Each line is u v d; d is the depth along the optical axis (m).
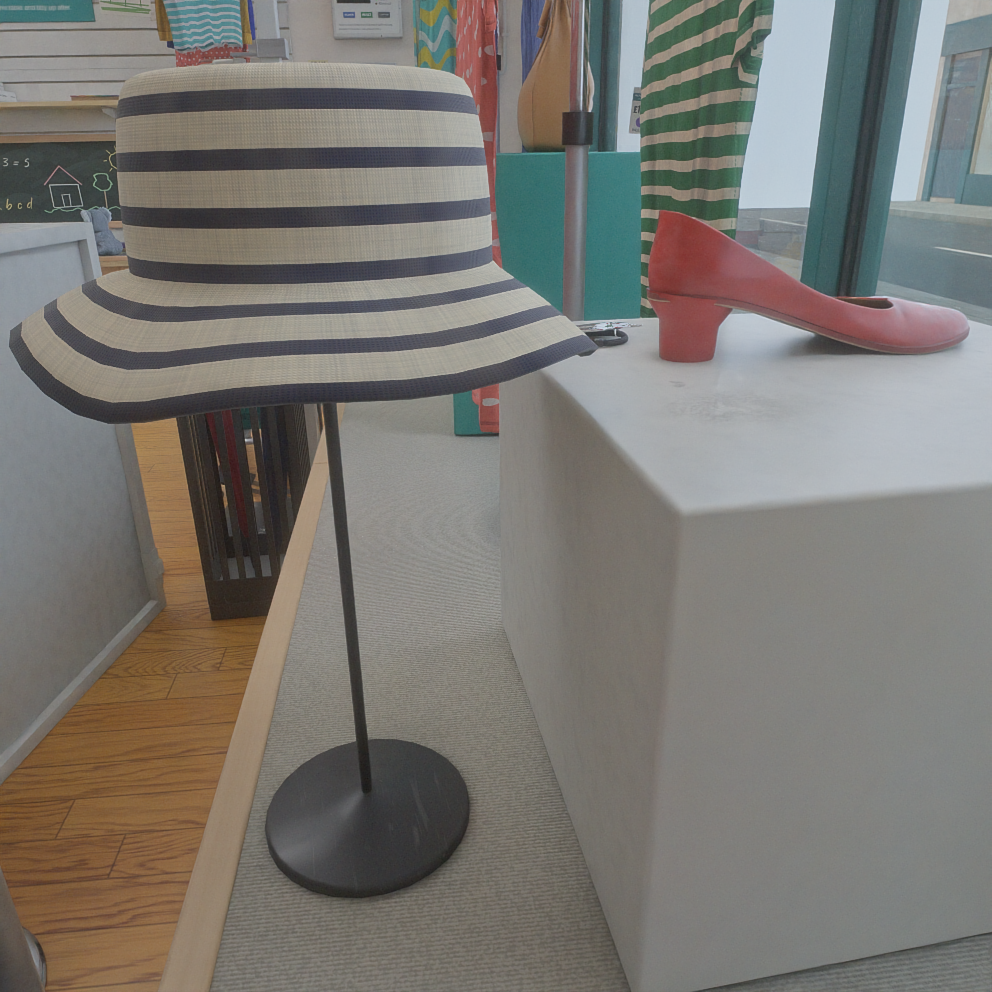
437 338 0.339
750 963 0.435
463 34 0.836
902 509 0.336
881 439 0.392
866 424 0.414
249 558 1.770
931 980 0.445
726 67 0.719
